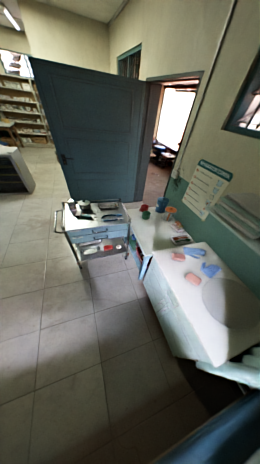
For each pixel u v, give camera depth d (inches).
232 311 33.68
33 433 34.90
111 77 60.70
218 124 37.86
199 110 42.45
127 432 36.65
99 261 73.22
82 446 34.43
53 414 37.29
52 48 94.28
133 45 70.24
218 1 32.22
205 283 38.31
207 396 43.03
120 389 41.92
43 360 44.38
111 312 56.59
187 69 43.56
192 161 49.04
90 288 62.52
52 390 40.21
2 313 51.97
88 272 68.03
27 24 85.31
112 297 60.86
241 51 30.07
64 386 41.03
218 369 28.88
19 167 95.91
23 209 95.80
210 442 22.96
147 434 36.80
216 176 41.43
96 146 79.40
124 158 88.67
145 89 66.56
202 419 39.70
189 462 21.41
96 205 58.30
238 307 34.57
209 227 47.76
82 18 89.37
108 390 41.49
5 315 51.64
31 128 183.26
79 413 37.90
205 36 36.49
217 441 23.11
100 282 65.08
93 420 37.36
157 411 39.76
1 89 153.41
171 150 203.20
